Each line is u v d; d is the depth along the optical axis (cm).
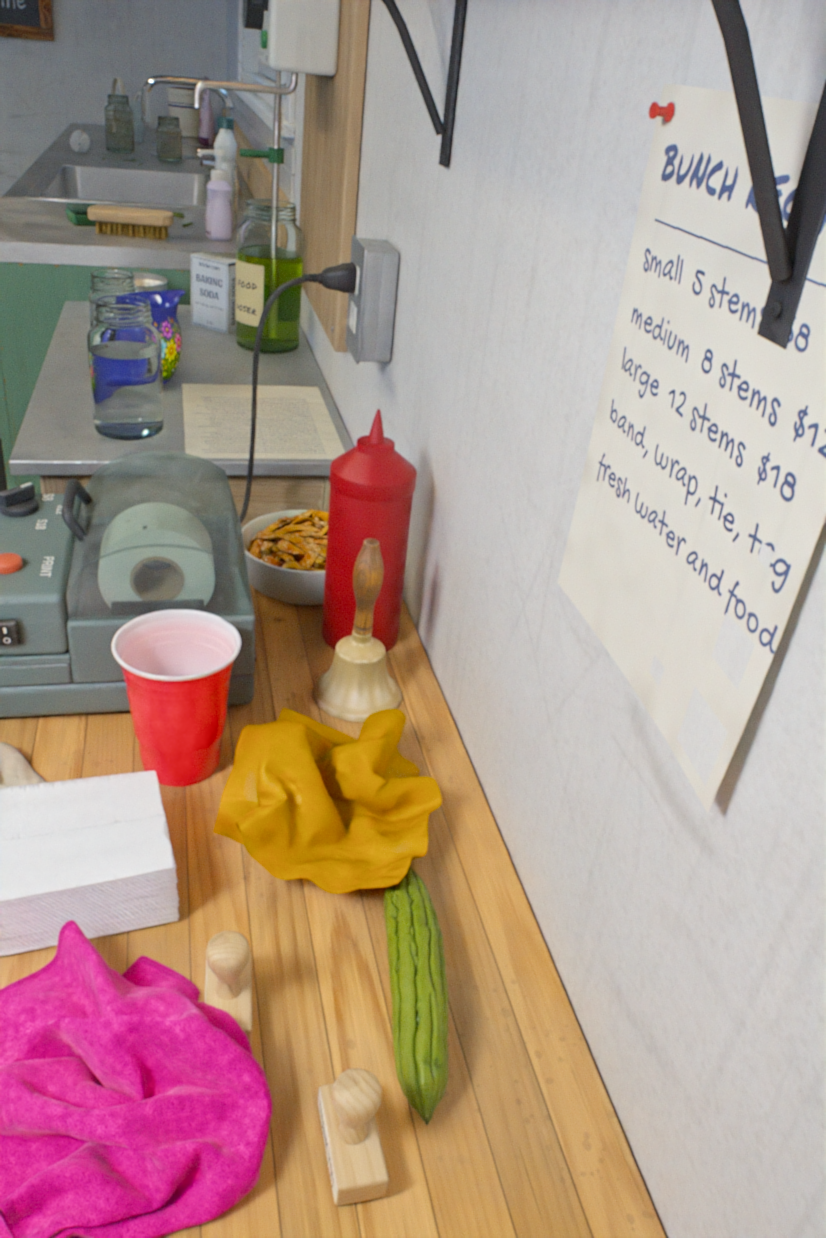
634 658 50.5
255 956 62.4
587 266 56.3
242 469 123.0
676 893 48.3
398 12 76.3
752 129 33.3
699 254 43.3
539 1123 54.4
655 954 50.7
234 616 79.1
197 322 174.7
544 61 61.6
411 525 101.1
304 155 157.9
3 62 372.6
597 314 55.2
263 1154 49.5
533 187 64.2
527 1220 49.6
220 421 134.0
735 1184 43.5
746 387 40.1
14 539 81.6
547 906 65.9
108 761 77.2
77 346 157.5
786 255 36.0
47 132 388.8
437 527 91.0
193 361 156.5
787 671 38.8
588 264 56.2
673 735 46.3
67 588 75.6
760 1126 41.5
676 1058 48.7
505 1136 53.5
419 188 93.6
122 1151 49.0
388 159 106.4
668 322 46.3
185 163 304.9
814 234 35.2
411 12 94.4
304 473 125.2
